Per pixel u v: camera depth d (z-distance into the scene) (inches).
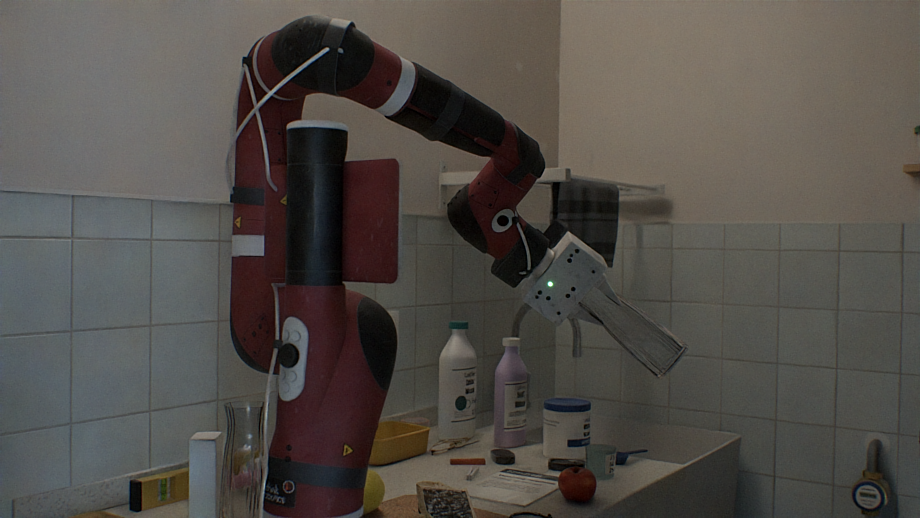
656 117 99.74
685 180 97.77
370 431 46.33
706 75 96.36
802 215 90.48
